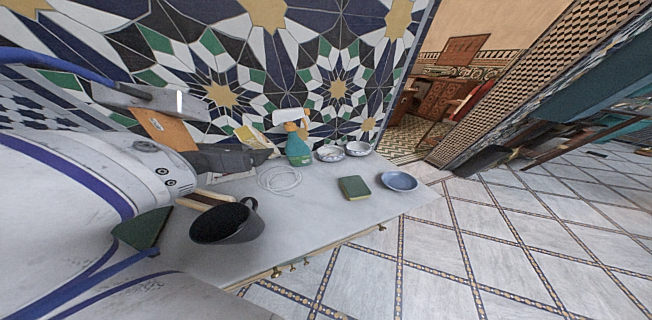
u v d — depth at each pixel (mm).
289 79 313
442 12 2393
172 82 250
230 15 214
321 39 276
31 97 210
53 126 242
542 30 1708
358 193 336
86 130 261
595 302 759
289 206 337
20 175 65
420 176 1570
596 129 1713
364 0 253
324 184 398
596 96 869
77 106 233
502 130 1230
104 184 85
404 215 1172
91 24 181
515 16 1824
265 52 262
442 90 2558
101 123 261
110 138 99
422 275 846
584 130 1688
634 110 1030
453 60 2513
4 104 206
